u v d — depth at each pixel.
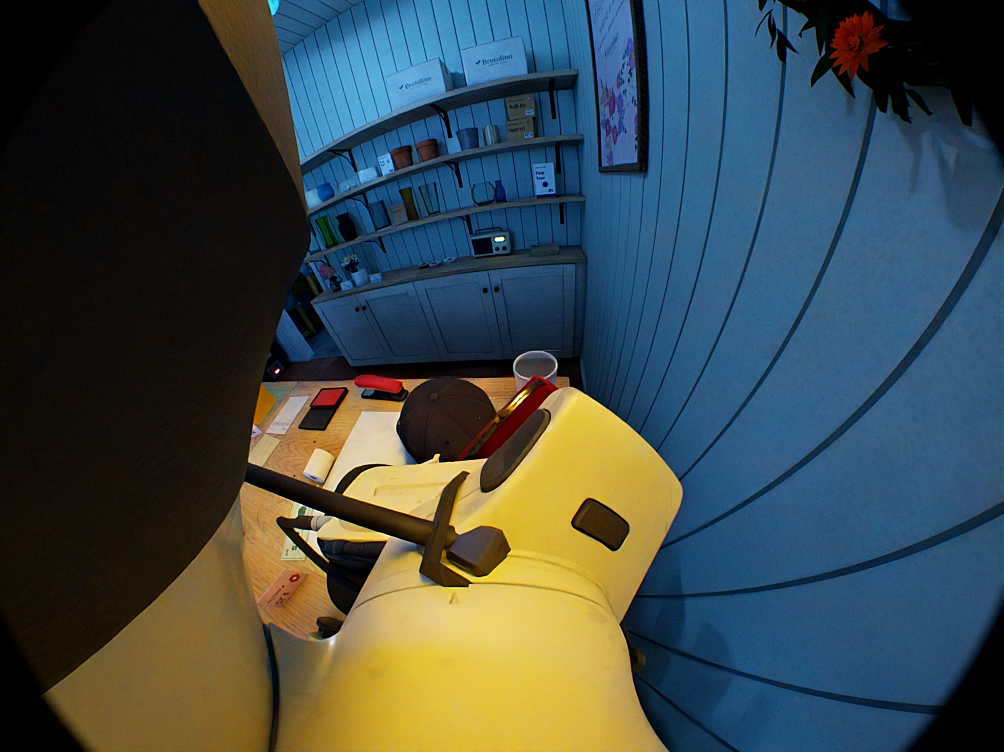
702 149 0.209
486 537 0.053
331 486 0.428
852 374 0.089
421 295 1.624
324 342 3.096
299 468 0.470
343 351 2.146
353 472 0.346
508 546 0.055
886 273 0.053
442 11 0.559
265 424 0.609
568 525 0.061
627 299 0.668
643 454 0.070
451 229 1.537
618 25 0.233
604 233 0.846
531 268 1.389
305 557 0.323
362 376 0.583
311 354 2.835
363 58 0.731
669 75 0.199
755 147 0.129
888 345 0.059
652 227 0.430
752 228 0.173
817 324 0.118
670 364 0.423
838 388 0.101
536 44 0.680
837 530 0.083
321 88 0.832
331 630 0.205
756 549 0.164
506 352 1.882
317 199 1.293
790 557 0.120
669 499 0.070
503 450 0.083
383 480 0.160
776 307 0.163
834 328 0.102
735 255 0.211
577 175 1.180
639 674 0.315
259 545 0.336
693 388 0.342
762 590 0.138
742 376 0.223
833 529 0.087
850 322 0.087
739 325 0.223
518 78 0.712
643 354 0.570
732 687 0.111
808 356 0.130
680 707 0.164
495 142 1.022
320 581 0.293
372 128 0.936
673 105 0.226
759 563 0.154
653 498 0.068
